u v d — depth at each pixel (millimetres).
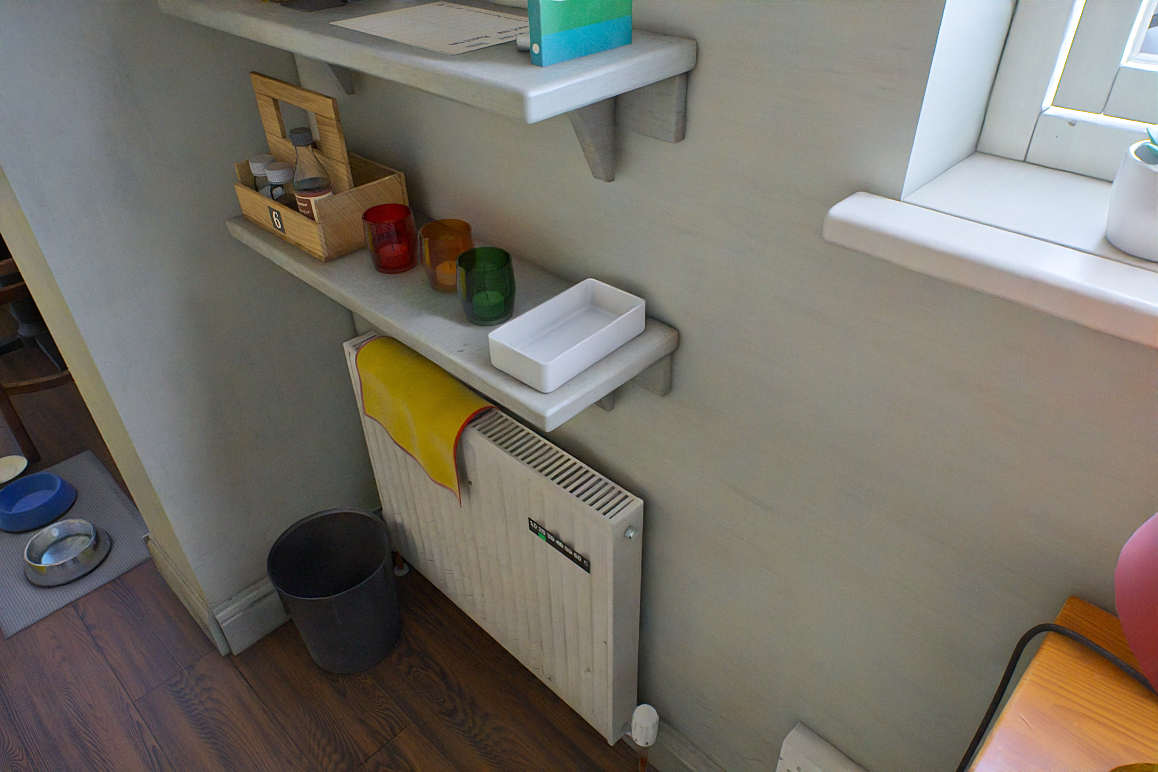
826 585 936
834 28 637
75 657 1681
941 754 925
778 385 850
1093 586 693
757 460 925
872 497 826
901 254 618
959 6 591
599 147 822
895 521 819
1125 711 595
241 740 1521
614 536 1049
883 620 895
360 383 1426
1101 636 649
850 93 651
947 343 689
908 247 611
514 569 1323
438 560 1572
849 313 746
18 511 1964
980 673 828
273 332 1449
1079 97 679
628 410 1060
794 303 787
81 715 1571
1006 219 623
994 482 717
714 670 1196
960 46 622
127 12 1083
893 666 916
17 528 1971
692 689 1269
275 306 1431
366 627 1566
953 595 808
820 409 823
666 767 1423
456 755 1486
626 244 920
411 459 1442
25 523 1972
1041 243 588
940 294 674
